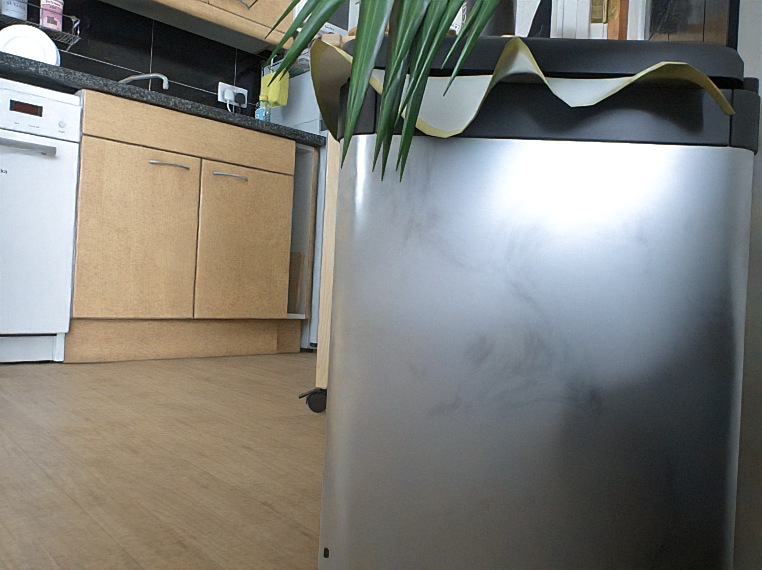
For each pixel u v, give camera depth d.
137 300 1.988
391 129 0.204
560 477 0.376
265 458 1.005
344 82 0.407
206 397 1.493
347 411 0.386
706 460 0.370
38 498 0.778
